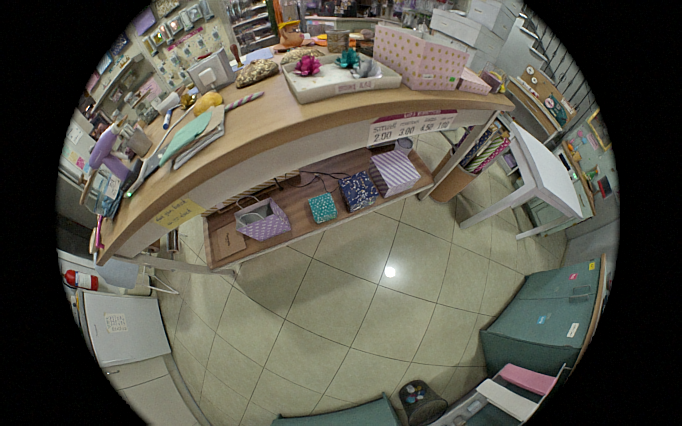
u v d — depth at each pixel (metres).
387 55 0.217
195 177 0.184
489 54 0.499
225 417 0.453
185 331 0.768
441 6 0.461
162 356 0.534
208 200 0.291
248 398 0.600
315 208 0.750
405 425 0.479
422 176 0.899
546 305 0.359
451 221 1.061
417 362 0.722
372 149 0.975
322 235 1.058
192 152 0.181
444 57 0.160
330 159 0.952
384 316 0.863
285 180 0.909
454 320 0.806
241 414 0.509
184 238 1.063
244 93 0.243
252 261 1.001
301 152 0.301
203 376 0.622
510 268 0.882
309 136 0.272
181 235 1.073
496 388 0.226
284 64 0.258
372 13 1.532
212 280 0.946
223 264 0.743
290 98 0.218
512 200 0.546
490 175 1.214
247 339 0.804
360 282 0.946
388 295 0.910
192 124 0.197
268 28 2.011
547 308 0.335
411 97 0.216
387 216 1.091
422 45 0.142
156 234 0.270
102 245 0.123
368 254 1.006
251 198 0.869
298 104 0.209
